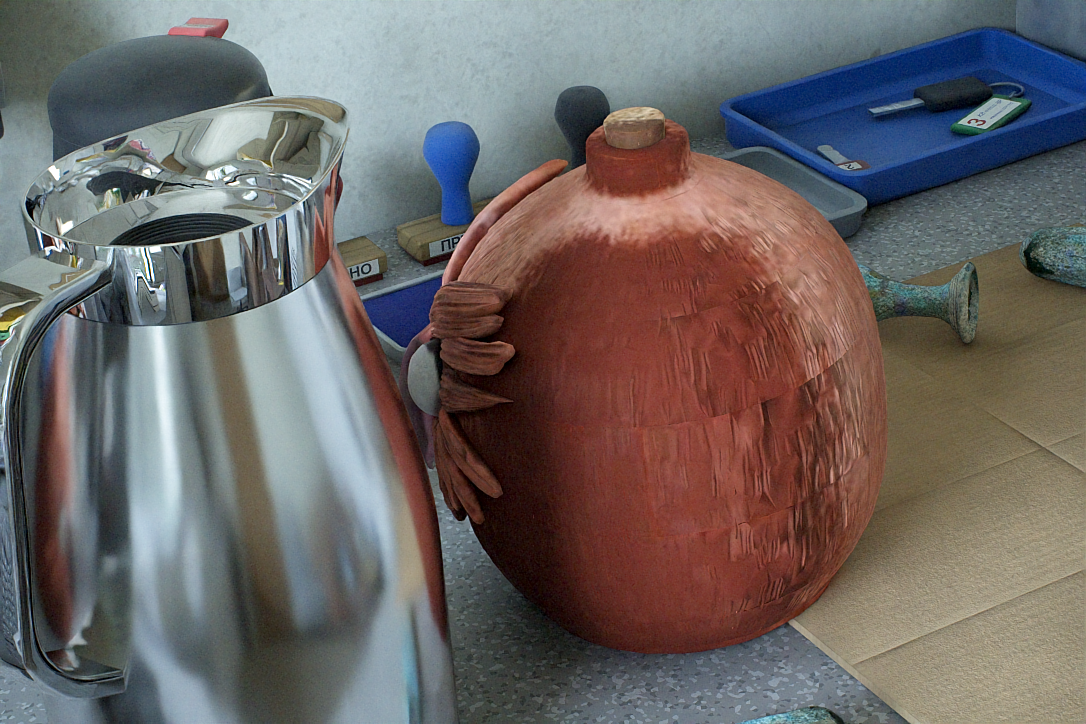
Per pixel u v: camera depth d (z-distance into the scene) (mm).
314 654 724
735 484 844
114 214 751
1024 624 904
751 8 1351
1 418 657
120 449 698
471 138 1217
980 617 910
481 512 886
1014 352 1097
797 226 871
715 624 885
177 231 746
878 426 892
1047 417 1042
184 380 690
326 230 714
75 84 900
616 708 882
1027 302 1141
